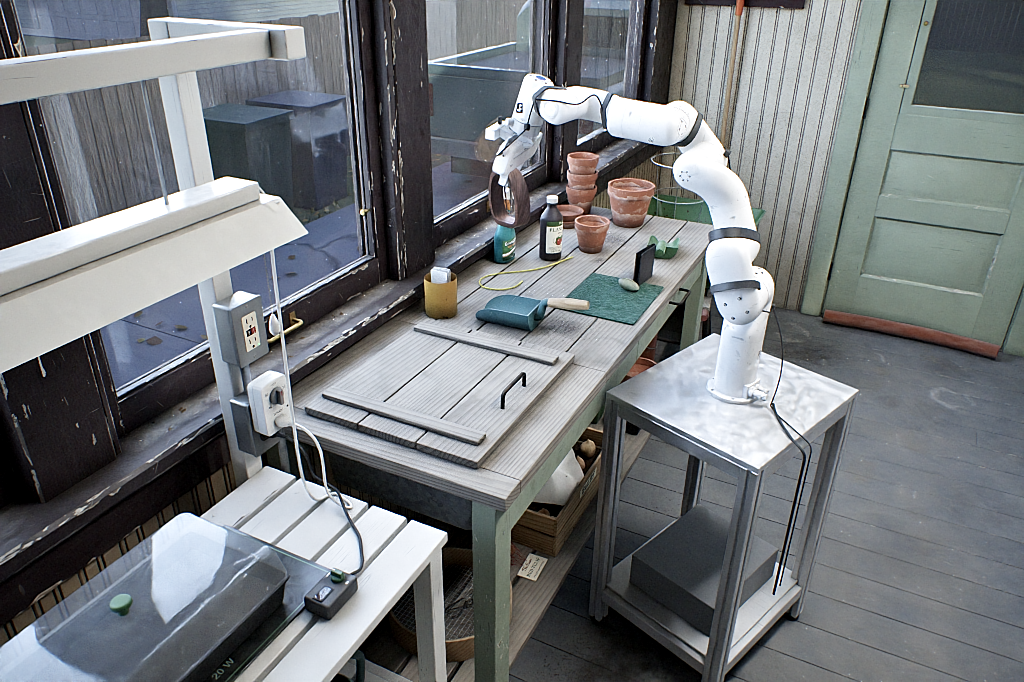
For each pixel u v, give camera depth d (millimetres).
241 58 996
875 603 2261
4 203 1072
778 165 3782
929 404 3233
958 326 3708
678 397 1827
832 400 1820
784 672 2045
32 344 760
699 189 1644
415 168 1975
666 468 2829
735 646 1949
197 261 934
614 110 1699
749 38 3610
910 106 3428
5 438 1194
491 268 2275
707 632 1956
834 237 3782
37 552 1169
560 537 2140
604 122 1792
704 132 1724
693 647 1934
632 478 2776
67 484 1260
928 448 2954
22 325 762
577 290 2126
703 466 2291
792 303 4031
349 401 1562
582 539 2203
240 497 1432
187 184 1225
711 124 3849
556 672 2039
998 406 3225
